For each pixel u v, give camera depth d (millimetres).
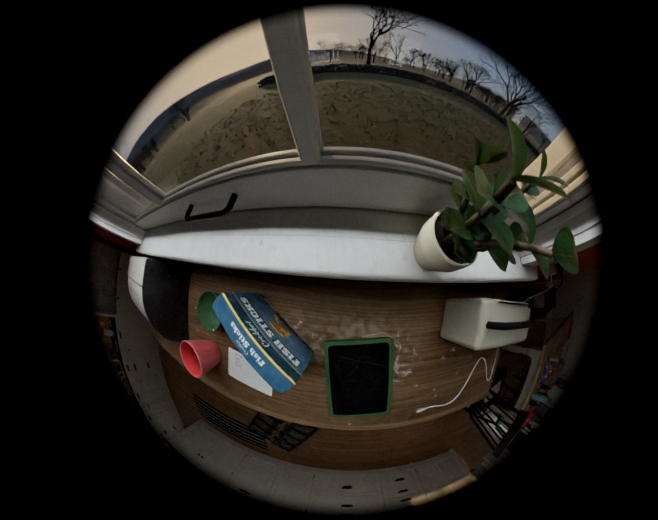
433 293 310
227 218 198
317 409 241
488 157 50
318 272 175
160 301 193
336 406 233
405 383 257
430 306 302
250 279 325
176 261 344
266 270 179
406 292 312
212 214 146
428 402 233
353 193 163
